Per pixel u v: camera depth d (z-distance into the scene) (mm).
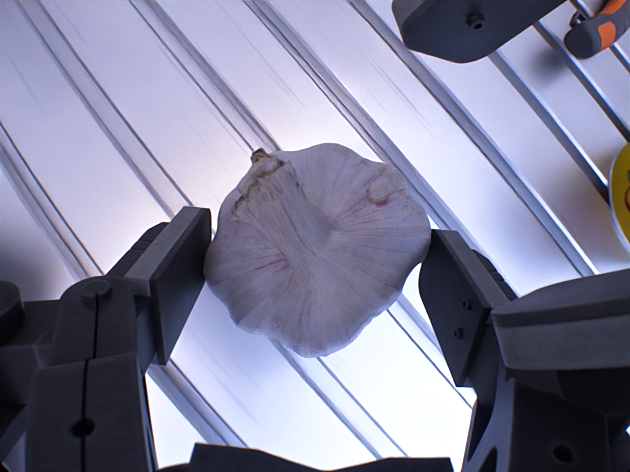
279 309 80
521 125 192
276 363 146
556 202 186
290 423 142
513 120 191
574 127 199
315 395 146
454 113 195
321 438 143
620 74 216
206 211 98
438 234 97
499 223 177
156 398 135
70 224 143
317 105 173
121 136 166
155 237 89
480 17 54
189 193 155
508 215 179
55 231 150
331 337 82
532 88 199
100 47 161
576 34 185
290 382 146
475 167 181
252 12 178
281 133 167
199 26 172
